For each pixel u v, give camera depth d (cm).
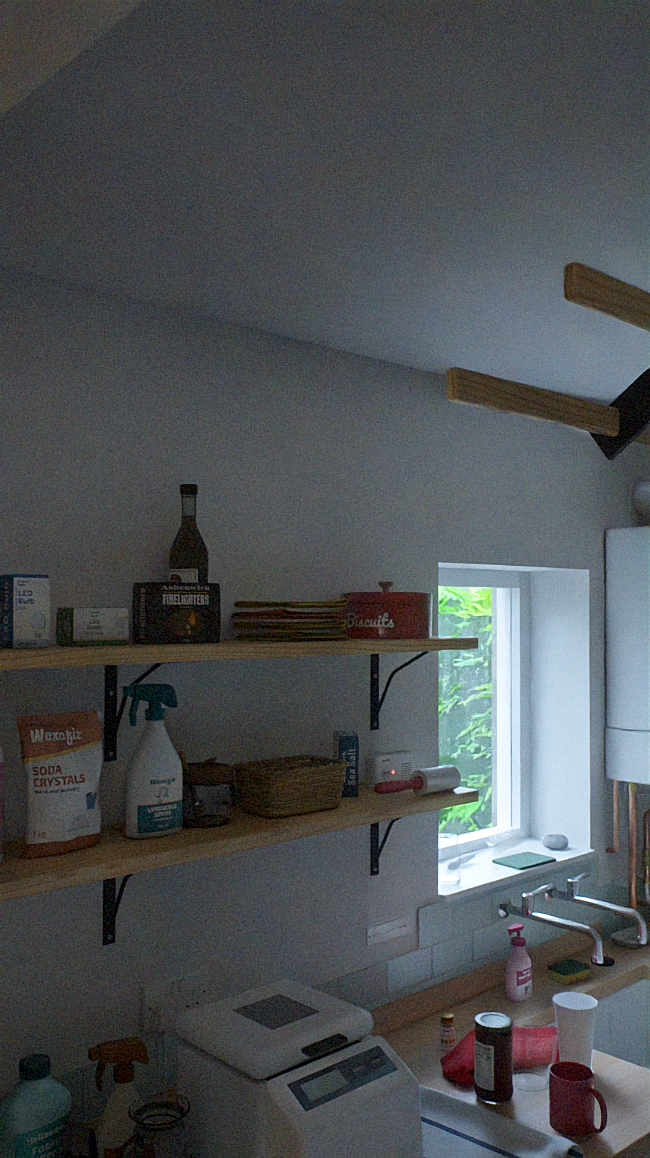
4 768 163.0
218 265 163.2
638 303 84.6
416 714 231.7
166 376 185.8
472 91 107.9
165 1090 179.8
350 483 218.2
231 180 130.6
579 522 279.4
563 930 270.1
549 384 249.8
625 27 96.0
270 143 120.2
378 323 196.4
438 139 119.1
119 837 166.1
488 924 248.1
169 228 147.3
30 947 165.6
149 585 165.7
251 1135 143.6
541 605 293.6
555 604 290.1
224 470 194.7
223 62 102.3
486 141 119.5
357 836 218.0
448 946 237.5
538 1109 188.0
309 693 209.0
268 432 202.5
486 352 218.6
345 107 111.5
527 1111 187.3
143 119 114.3
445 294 178.1
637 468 301.3
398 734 227.4
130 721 166.0
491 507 252.2
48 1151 146.2
